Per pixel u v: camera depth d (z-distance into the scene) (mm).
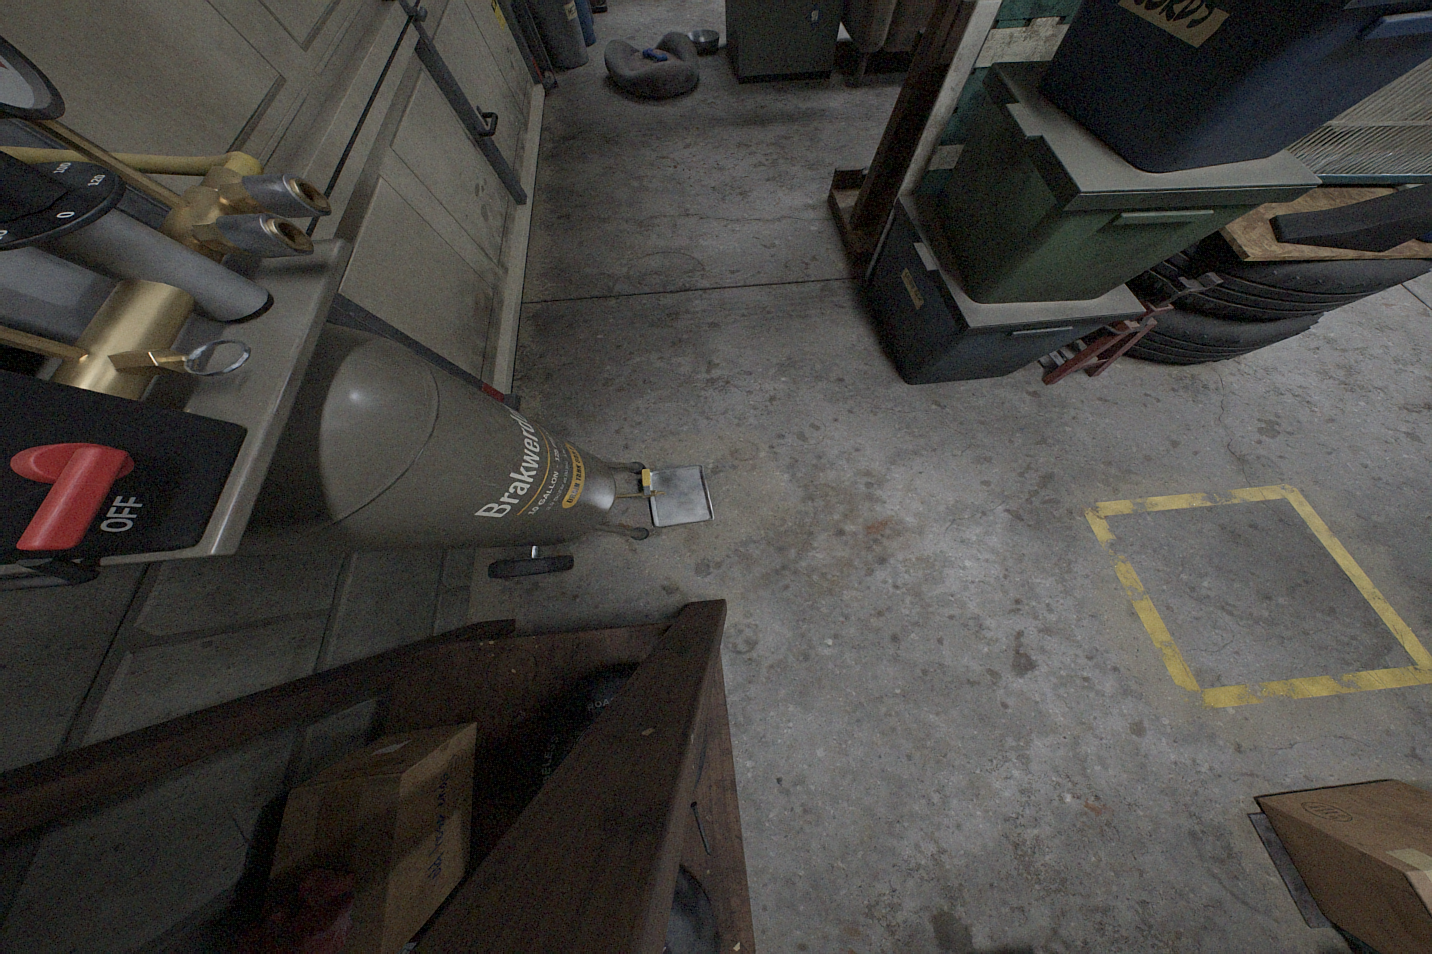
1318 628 785
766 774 700
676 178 1444
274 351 209
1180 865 642
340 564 578
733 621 807
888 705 741
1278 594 813
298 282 231
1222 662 763
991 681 755
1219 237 769
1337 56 363
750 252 1271
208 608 430
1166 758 701
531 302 1196
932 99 870
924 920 619
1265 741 709
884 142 949
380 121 724
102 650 356
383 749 506
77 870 326
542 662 594
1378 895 548
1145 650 773
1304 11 333
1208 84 402
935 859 649
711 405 1027
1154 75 439
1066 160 498
